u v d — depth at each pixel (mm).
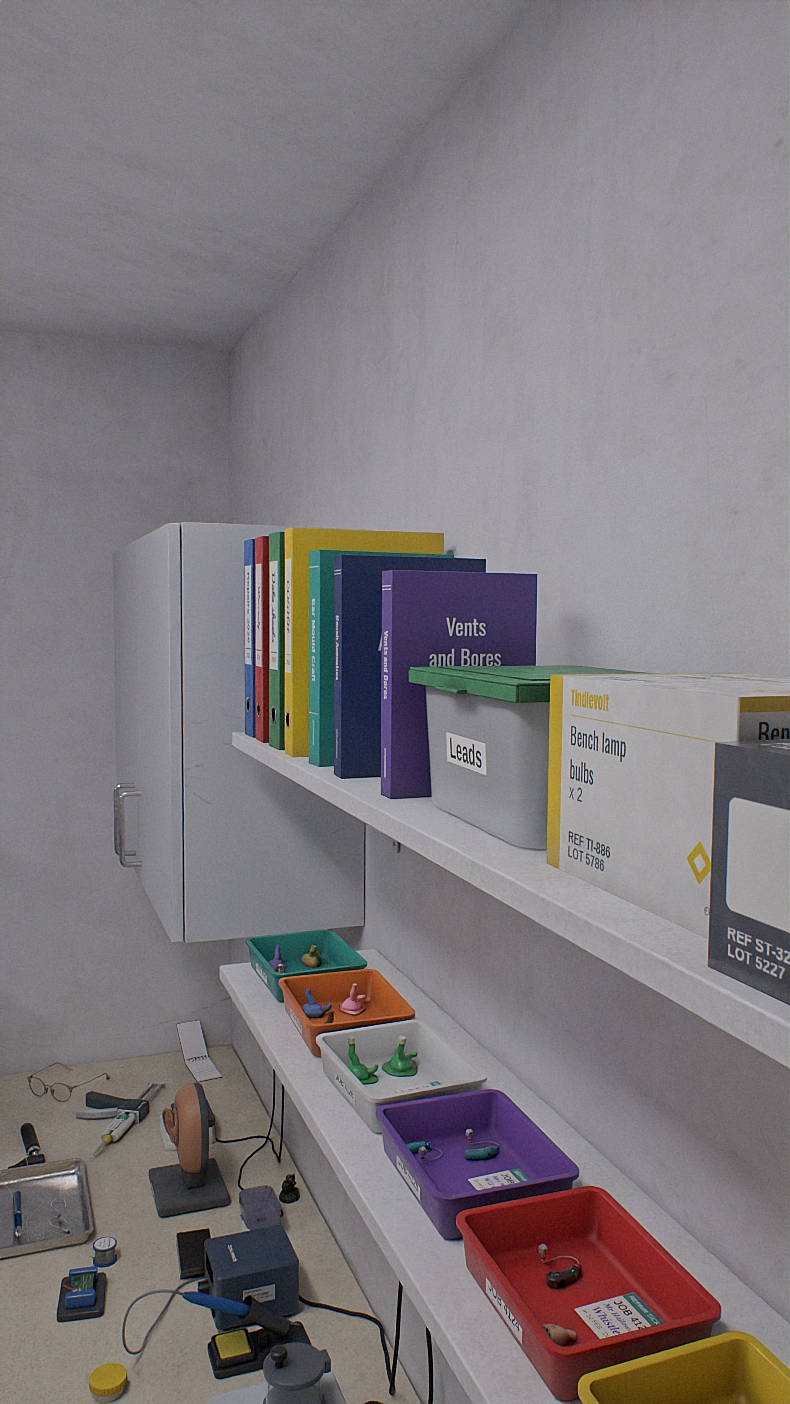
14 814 2478
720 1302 792
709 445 839
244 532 1557
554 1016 1098
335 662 1107
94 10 1115
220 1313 1605
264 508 2253
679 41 865
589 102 997
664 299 892
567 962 1070
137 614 1881
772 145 765
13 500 2423
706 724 558
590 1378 653
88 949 2563
